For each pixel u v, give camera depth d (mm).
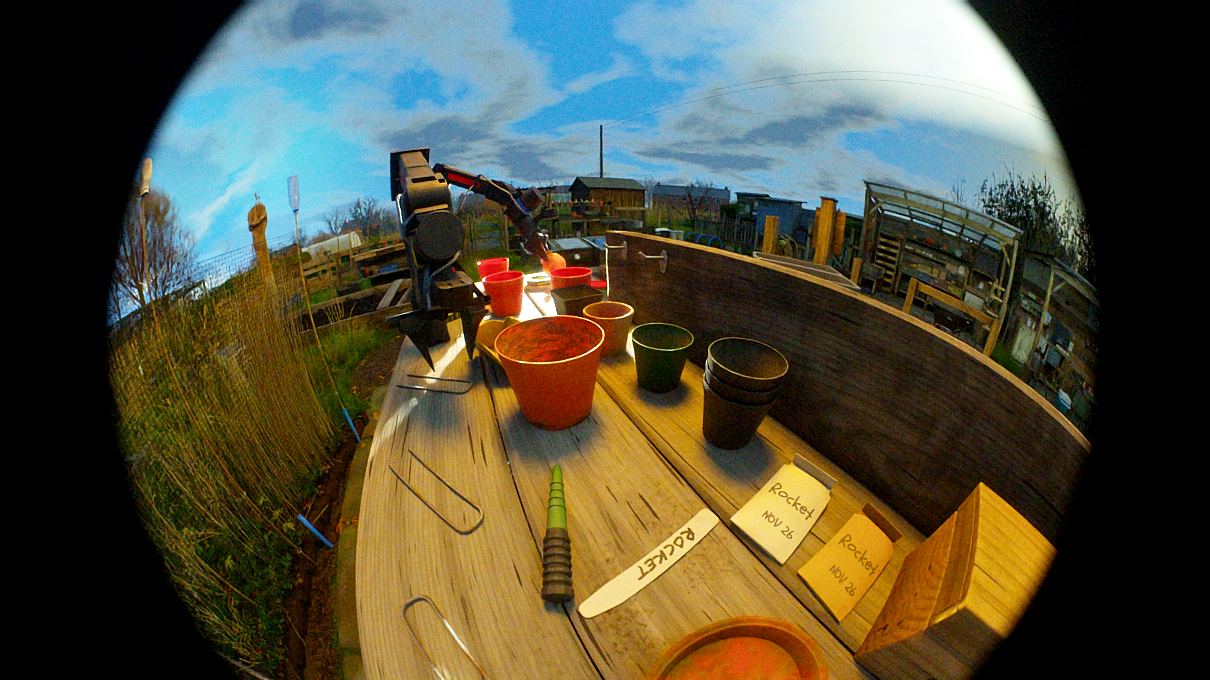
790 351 307
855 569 131
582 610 153
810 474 251
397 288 3035
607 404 390
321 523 690
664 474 281
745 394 255
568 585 161
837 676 56
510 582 173
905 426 173
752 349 317
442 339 559
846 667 59
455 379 434
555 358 411
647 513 241
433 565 172
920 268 3801
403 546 181
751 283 342
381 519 200
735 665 98
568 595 153
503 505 243
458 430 335
